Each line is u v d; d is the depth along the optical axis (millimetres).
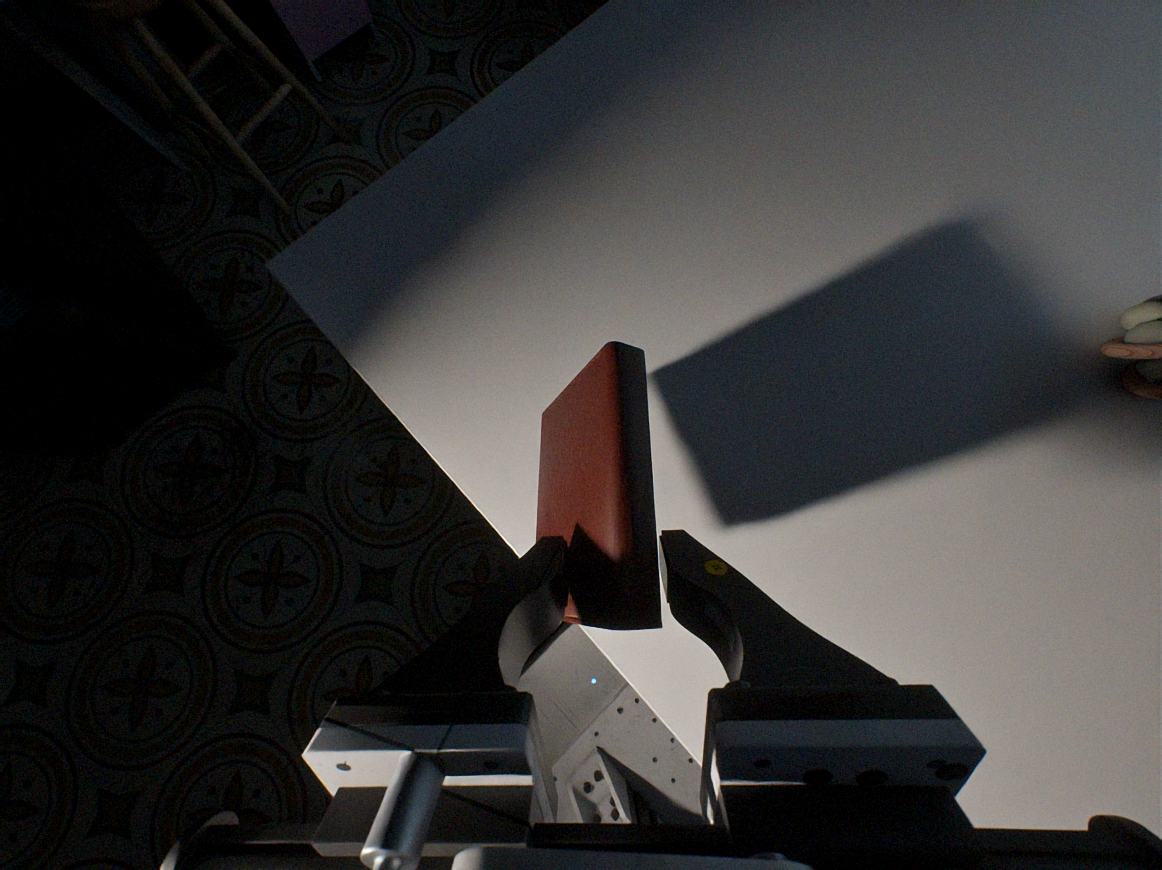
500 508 256
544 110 304
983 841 61
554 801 90
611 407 142
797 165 297
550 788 86
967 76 310
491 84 1248
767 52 313
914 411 267
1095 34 316
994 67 311
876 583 249
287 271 282
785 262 284
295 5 1075
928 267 284
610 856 54
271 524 1031
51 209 692
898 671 241
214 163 1186
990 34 316
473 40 1275
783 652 88
